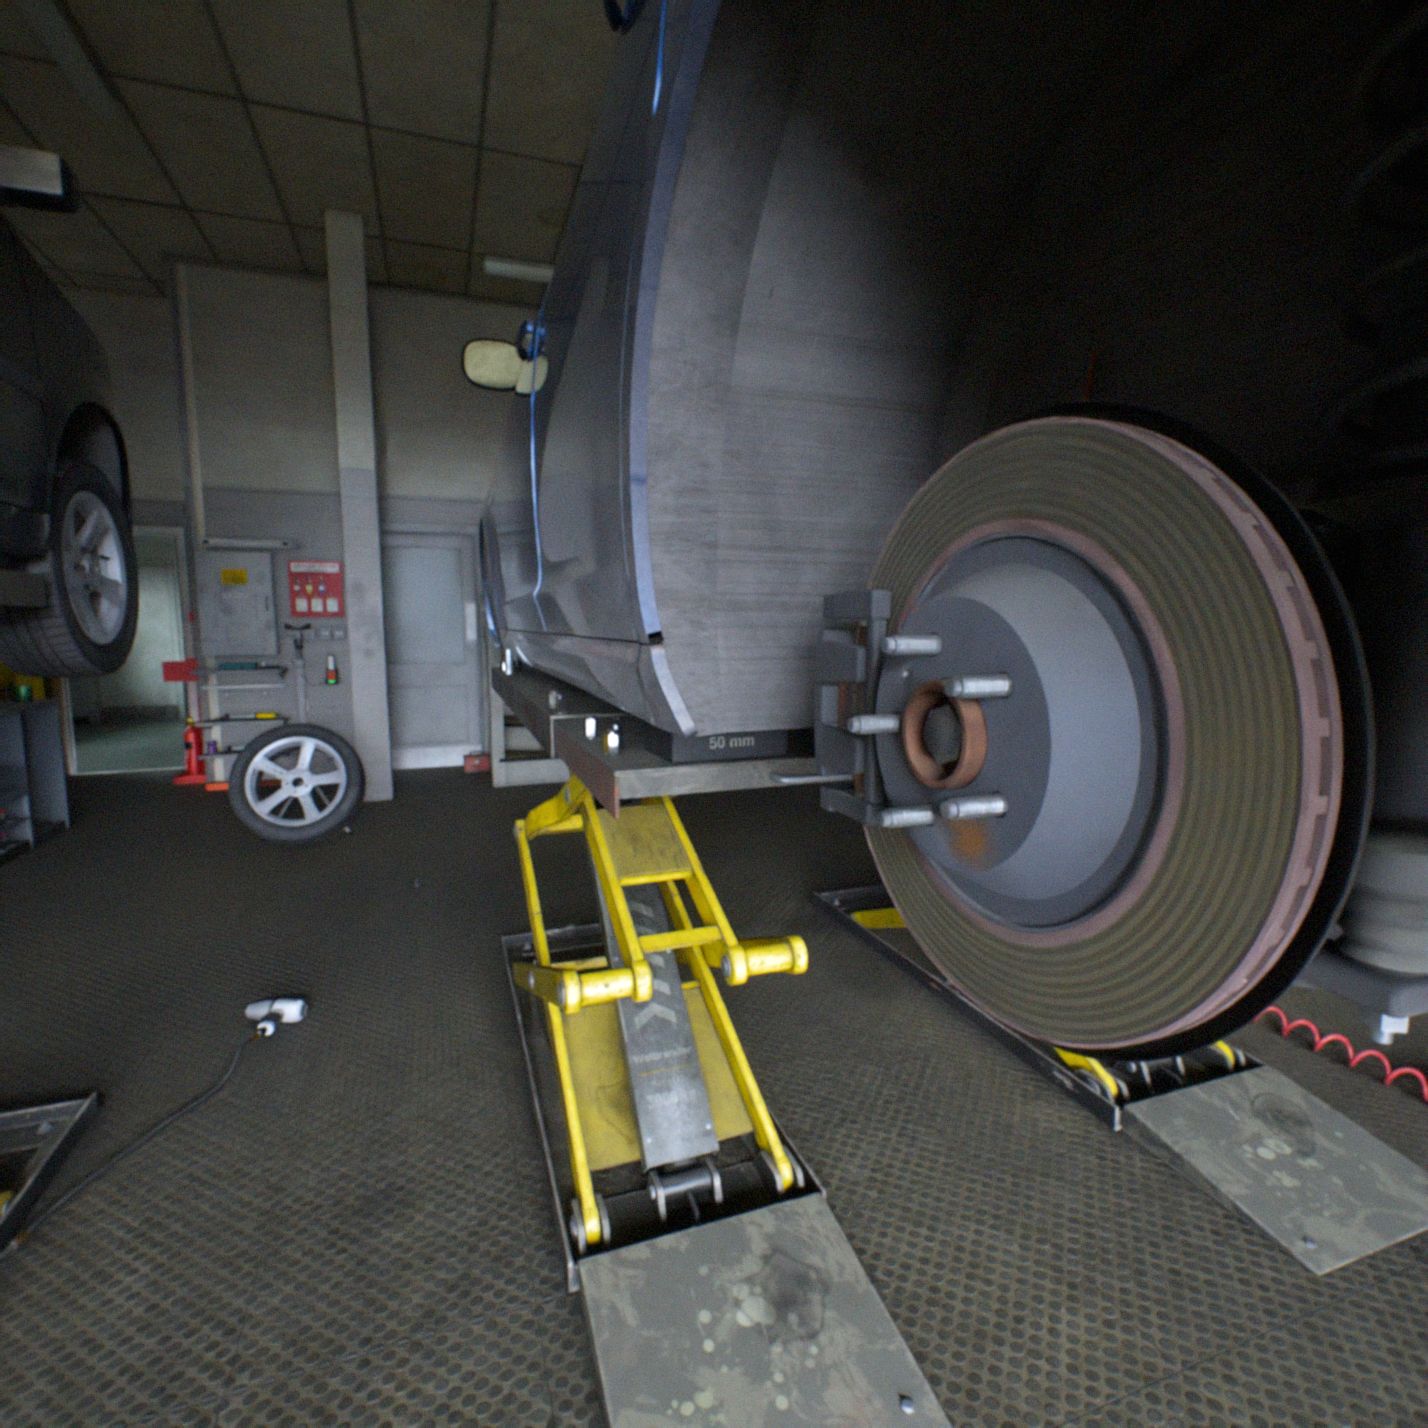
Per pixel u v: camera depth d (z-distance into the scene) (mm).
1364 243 483
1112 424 369
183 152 4336
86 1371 1288
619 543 892
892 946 2962
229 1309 1403
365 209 4944
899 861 556
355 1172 1752
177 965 2816
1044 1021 426
